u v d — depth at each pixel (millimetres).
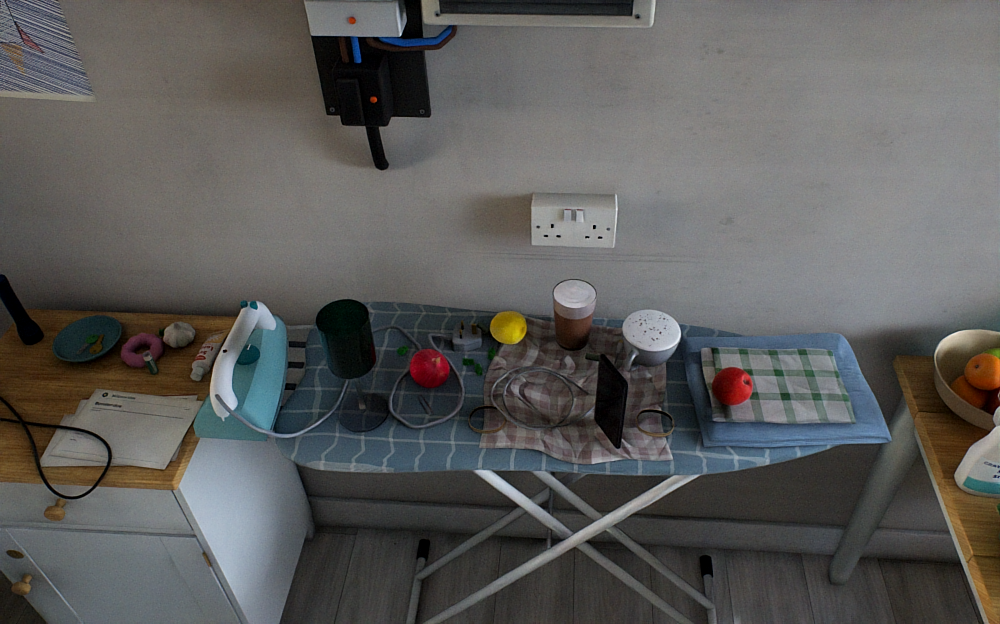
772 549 2059
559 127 1303
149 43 1261
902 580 2005
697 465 1248
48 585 1646
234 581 1619
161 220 1500
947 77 1196
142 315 1639
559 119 1293
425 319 1499
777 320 1548
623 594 1993
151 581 1610
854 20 1150
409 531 2135
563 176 1365
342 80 1188
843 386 1317
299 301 1614
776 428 1278
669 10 1161
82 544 1523
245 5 1206
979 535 1269
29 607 2009
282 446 1296
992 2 1120
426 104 1280
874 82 1210
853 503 1925
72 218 1514
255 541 1721
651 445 1275
